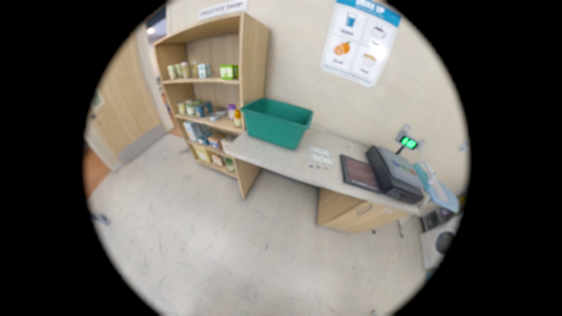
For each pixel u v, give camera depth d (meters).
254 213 1.104
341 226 0.894
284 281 0.701
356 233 0.939
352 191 0.499
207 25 0.348
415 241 0.879
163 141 1.645
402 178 0.446
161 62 0.528
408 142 0.500
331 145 0.763
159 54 0.473
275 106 0.746
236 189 1.266
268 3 0.370
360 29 0.350
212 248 0.804
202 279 0.601
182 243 0.761
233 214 1.062
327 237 1.003
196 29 0.371
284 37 0.525
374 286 0.601
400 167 0.495
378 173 0.566
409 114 0.540
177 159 1.424
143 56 0.775
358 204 0.612
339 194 0.879
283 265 0.797
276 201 1.234
